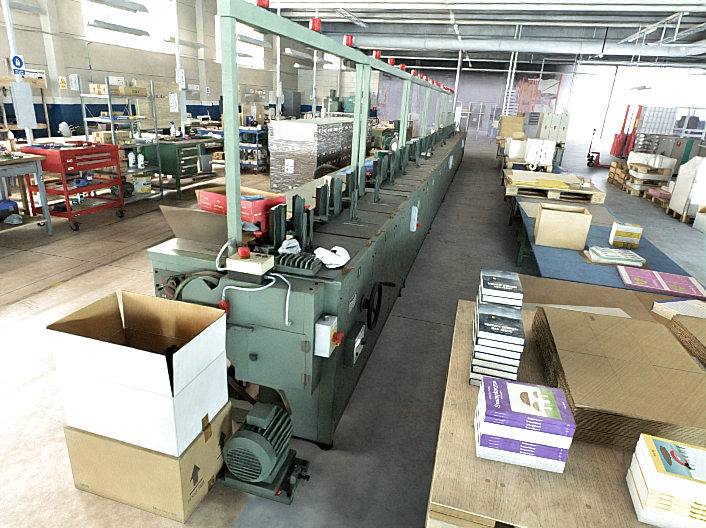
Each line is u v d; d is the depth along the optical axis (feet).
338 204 9.829
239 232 6.516
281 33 6.844
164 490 5.778
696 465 3.246
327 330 6.083
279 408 6.716
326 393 6.931
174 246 7.251
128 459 5.782
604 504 3.445
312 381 6.407
